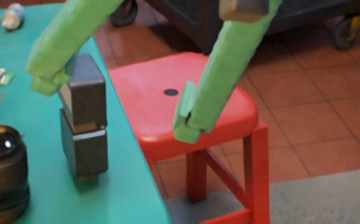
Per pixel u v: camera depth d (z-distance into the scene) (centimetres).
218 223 160.2
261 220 163.9
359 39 275.3
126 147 93.2
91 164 84.1
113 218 82.3
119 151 92.5
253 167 155.8
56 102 101.1
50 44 65.5
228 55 61.5
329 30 280.4
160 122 146.1
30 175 88.0
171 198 197.7
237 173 207.4
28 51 112.3
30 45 113.9
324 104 237.9
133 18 277.9
